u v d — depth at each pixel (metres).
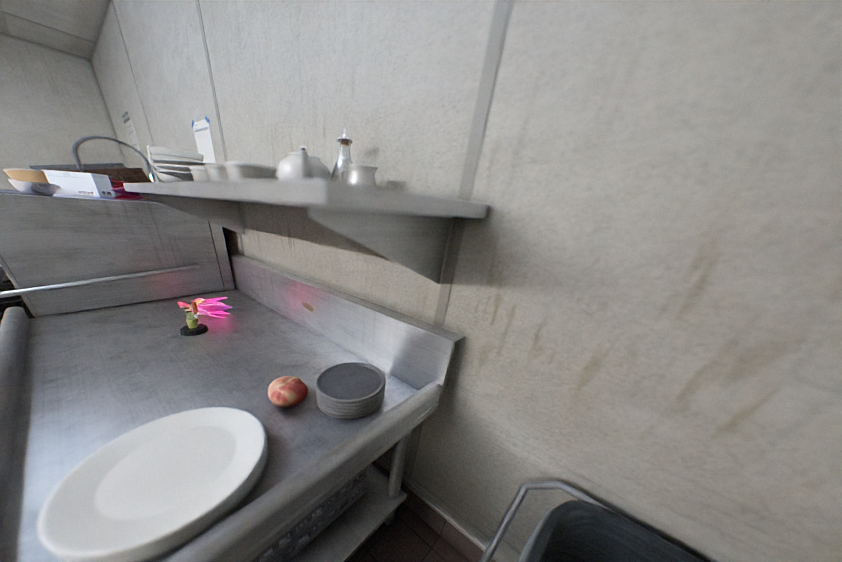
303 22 0.682
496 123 0.475
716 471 0.427
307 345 0.949
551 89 0.413
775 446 0.377
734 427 0.398
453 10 0.464
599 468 0.546
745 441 0.395
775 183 0.311
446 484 0.892
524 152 0.461
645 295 0.417
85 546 0.335
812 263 0.312
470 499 0.837
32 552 0.364
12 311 0.909
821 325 0.321
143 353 0.830
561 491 0.620
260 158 1.011
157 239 1.162
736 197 0.332
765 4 0.282
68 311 1.057
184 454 0.472
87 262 1.041
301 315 1.077
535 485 0.595
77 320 1.005
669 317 0.407
